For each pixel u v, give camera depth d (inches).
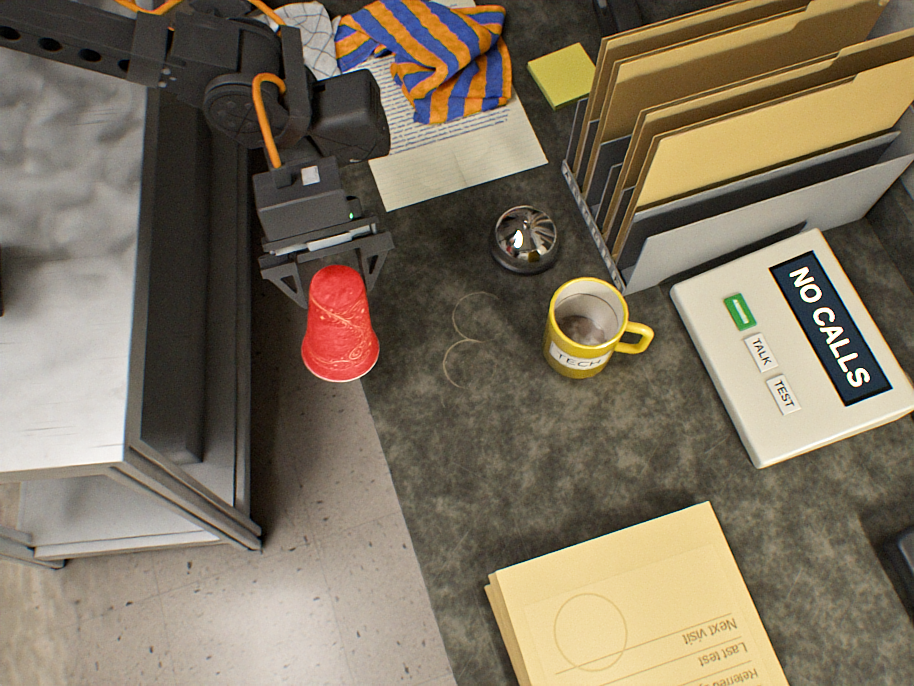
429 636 58.71
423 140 40.15
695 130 28.87
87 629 59.19
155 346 56.92
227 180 66.79
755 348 34.26
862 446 34.01
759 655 30.09
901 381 32.70
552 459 33.97
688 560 31.42
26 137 42.10
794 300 34.59
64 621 59.42
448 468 33.88
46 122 42.45
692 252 34.84
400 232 38.22
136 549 56.38
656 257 33.97
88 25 23.30
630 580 31.17
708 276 35.78
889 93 31.28
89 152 41.69
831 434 32.66
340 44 42.16
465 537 32.79
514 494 33.43
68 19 23.07
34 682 57.87
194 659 58.32
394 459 34.05
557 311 34.76
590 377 35.33
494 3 43.51
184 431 54.53
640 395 34.99
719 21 31.60
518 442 34.27
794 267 35.02
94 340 37.68
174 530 55.96
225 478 57.30
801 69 29.86
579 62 41.42
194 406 56.81
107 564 60.94
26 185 40.98
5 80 43.54
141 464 37.65
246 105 24.92
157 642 58.79
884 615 31.45
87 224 40.06
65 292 38.65
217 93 24.45
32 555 55.70
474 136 40.20
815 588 31.86
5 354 37.47
